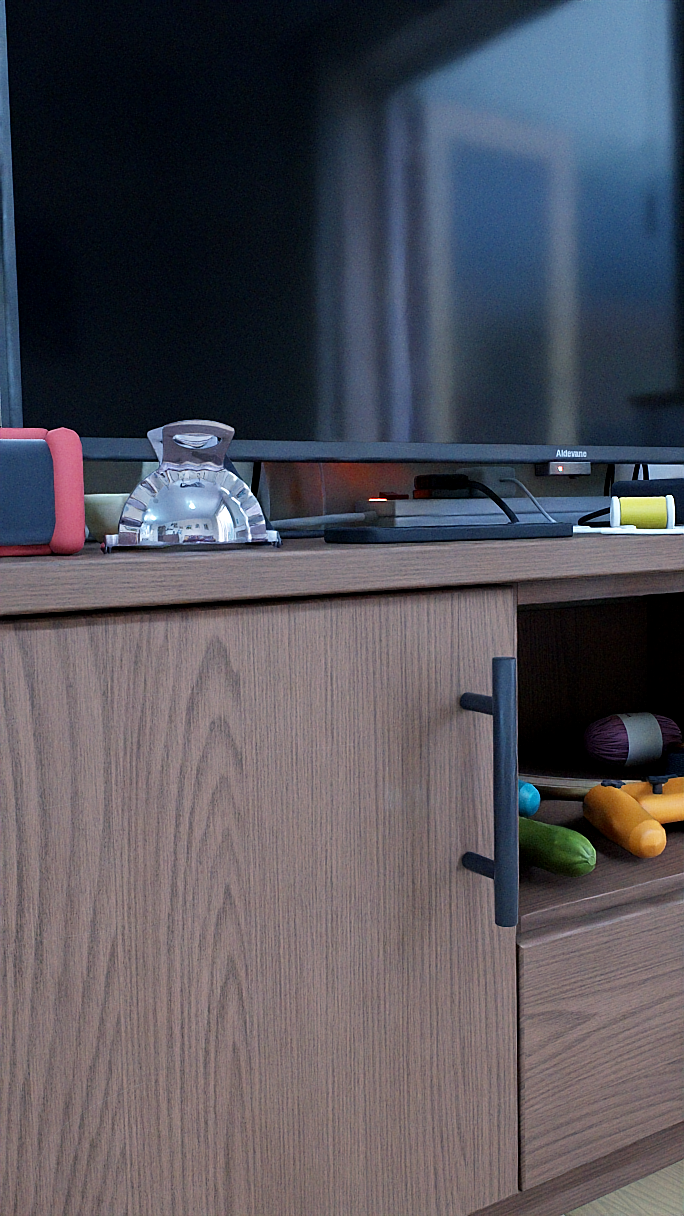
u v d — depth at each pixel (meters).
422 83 0.883
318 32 0.832
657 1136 0.896
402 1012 0.692
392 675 0.674
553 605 1.313
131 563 0.570
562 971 0.761
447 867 0.704
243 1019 0.633
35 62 0.726
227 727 0.618
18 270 0.727
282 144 0.822
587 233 0.983
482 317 0.927
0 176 0.720
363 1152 0.683
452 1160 0.720
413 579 0.663
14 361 0.730
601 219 0.990
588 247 0.984
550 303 0.965
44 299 0.737
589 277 0.987
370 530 0.705
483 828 0.718
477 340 0.926
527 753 1.270
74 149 0.742
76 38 0.739
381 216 0.870
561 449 0.982
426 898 0.697
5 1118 0.565
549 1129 0.763
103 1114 0.592
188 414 0.795
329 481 1.144
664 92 1.022
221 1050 0.627
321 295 0.846
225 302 0.805
